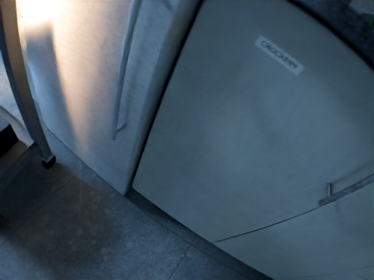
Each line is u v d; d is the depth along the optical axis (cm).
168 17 23.4
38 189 67.6
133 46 29.2
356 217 30.5
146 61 29.9
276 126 29.3
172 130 41.9
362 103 20.2
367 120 20.9
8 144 51.0
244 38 23.6
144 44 28.0
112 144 53.2
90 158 70.6
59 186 72.3
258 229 50.2
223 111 32.6
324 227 36.7
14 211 57.9
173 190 58.4
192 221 66.5
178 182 54.0
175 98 36.1
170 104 37.6
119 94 31.8
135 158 54.2
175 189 57.4
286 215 40.5
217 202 50.7
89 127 54.7
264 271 67.8
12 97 85.1
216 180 45.0
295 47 21.1
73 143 71.6
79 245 62.3
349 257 38.3
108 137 52.0
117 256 65.5
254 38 23.0
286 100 26.0
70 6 29.6
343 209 31.3
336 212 32.6
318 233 38.8
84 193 75.3
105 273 59.8
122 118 42.9
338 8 13.3
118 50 31.2
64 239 61.2
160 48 27.2
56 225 62.9
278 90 25.7
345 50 18.0
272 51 22.8
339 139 24.8
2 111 58.1
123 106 40.0
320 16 14.8
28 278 46.2
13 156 51.9
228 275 75.3
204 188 49.5
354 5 44.8
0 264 43.5
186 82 32.7
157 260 70.1
